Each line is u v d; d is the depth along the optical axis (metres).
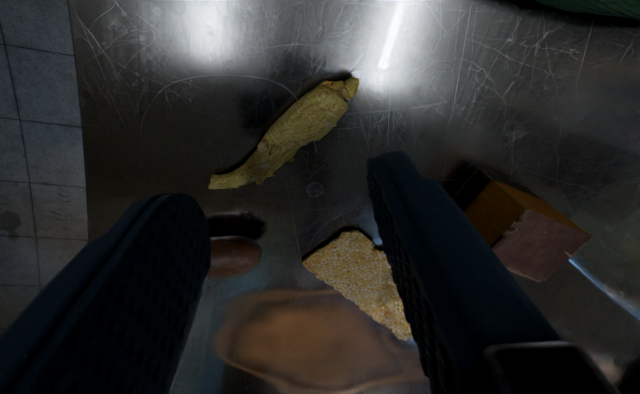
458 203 0.139
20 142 1.020
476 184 0.133
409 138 0.132
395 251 0.060
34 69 0.928
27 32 0.888
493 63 0.119
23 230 1.153
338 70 0.120
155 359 0.061
